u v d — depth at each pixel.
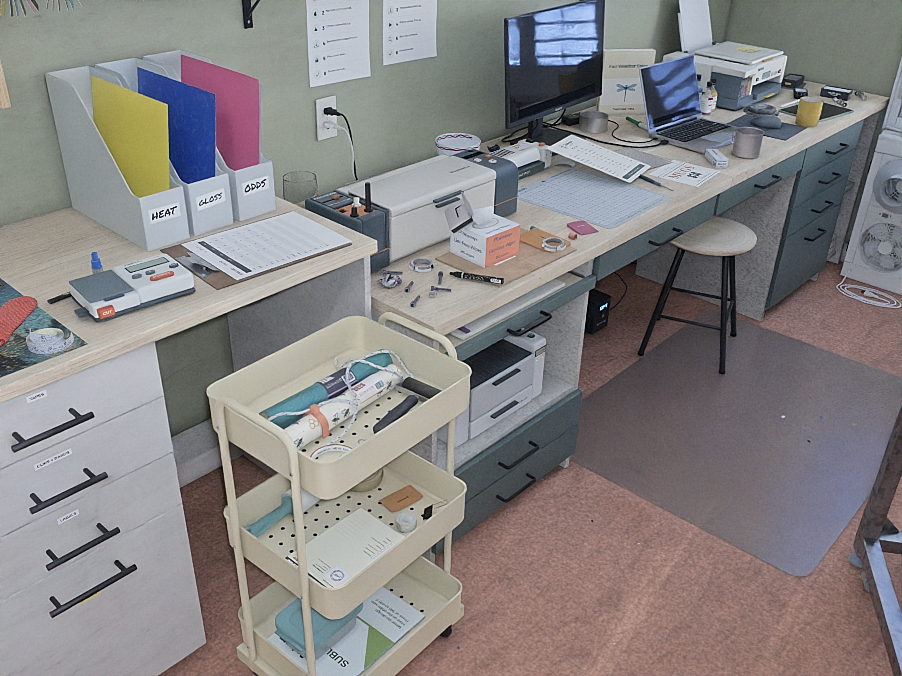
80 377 1.489
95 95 1.904
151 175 1.826
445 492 1.903
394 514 1.883
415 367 1.807
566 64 2.839
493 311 2.121
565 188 2.597
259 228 1.900
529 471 2.443
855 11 3.549
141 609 1.790
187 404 2.458
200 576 2.243
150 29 1.981
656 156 2.866
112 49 1.934
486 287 2.042
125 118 1.842
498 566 2.294
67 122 1.842
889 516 2.493
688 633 2.118
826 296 3.650
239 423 1.564
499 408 2.298
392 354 1.806
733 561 2.328
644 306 3.541
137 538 1.713
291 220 1.941
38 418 1.459
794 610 2.187
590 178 2.674
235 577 2.242
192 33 2.059
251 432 1.548
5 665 1.594
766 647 2.087
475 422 2.237
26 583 1.562
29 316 1.557
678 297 3.615
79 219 1.931
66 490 1.508
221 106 1.976
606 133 3.065
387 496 1.926
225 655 2.034
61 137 1.890
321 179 2.516
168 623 1.863
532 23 2.645
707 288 3.569
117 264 1.744
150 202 1.761
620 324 3.411
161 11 1.984
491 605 2.180
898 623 2.013
